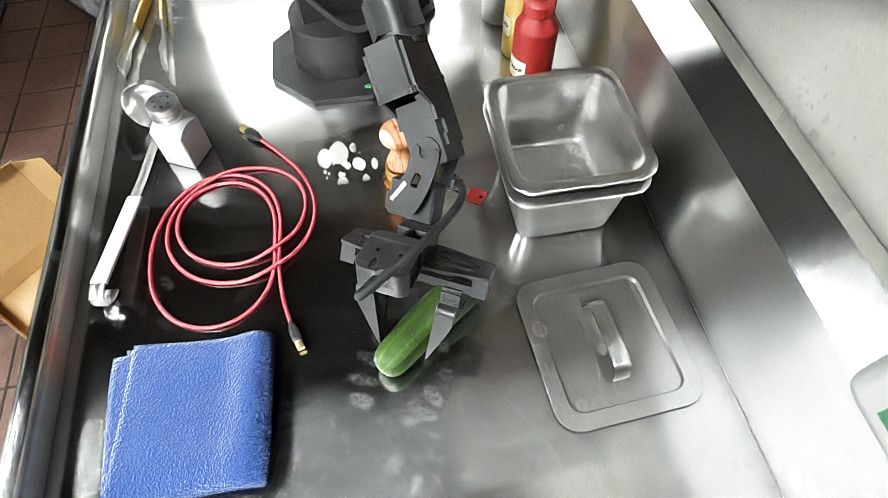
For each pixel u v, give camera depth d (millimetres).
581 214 666
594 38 801
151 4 967
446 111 514
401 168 713
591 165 730
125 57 871
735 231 548
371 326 591
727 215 557
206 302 663
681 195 637
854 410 436
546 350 619
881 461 418
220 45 908
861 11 403
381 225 717
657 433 576
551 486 551
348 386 607
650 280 663
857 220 421
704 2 562
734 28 542
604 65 783
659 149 669
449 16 938
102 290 641
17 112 2108
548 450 569
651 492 547
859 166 427
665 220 683
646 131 694
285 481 557
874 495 430
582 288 664
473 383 607
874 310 392
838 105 436
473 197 736
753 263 529
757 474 554
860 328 395
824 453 476
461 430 581
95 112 791
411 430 581
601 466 560
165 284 677
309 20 799
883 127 401
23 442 548
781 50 486
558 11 924
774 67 498
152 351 608
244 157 781
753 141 481
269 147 782
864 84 411
